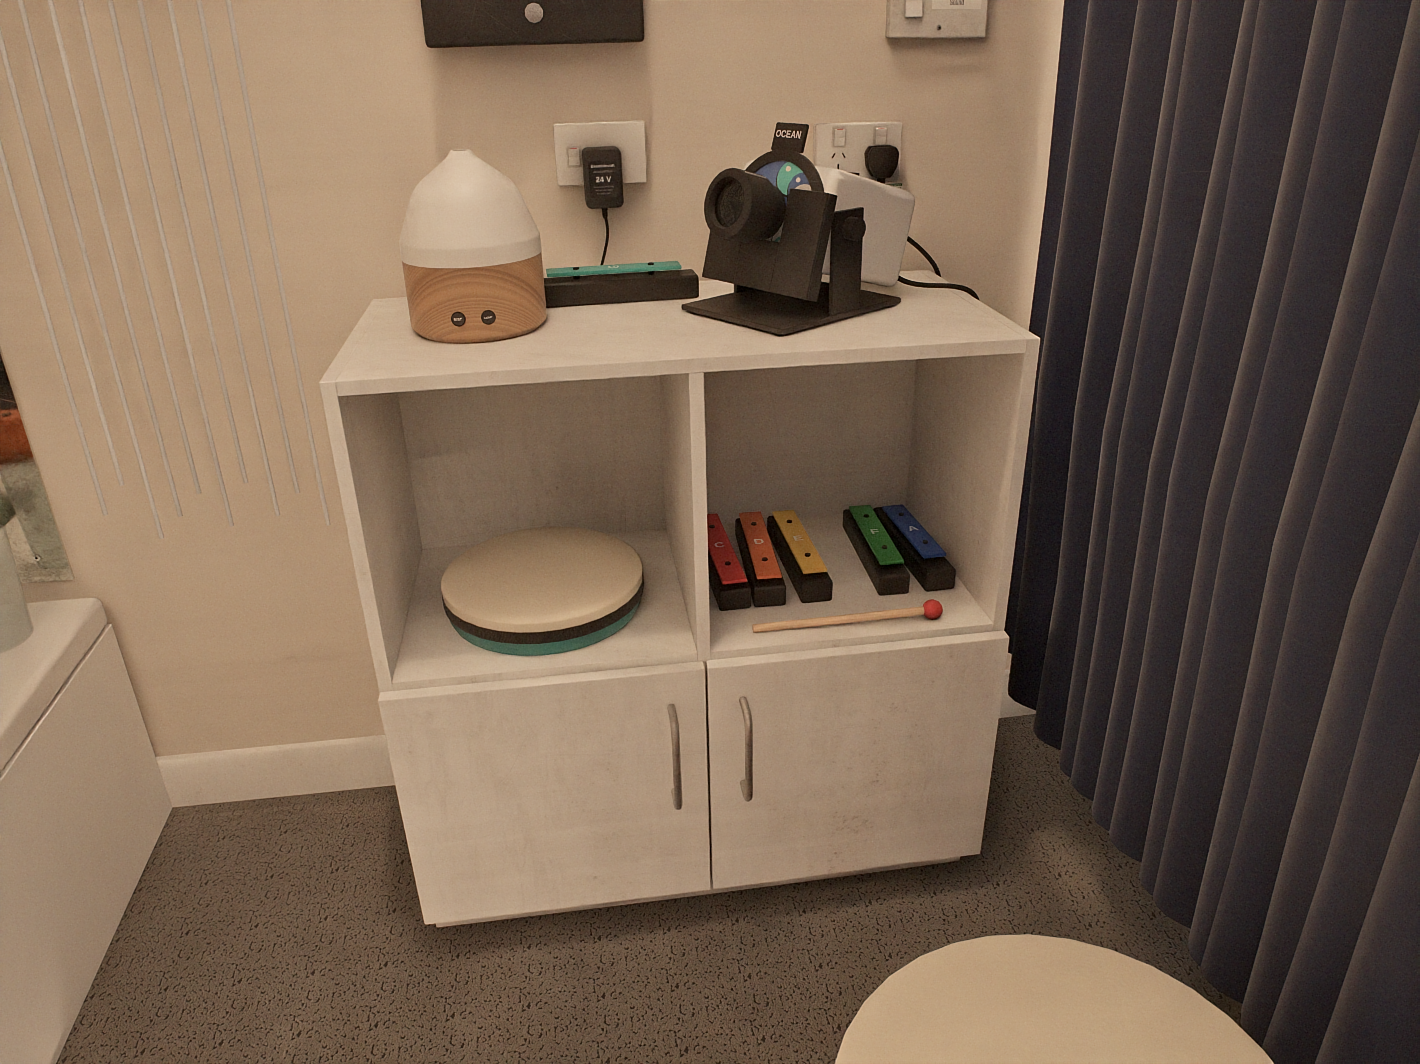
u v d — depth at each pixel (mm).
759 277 1165
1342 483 845
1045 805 1593
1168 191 1063
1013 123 1370
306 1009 1272
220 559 1467
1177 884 1159
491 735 1193
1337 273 853
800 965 1327
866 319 1182
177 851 1527
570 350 1086
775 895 1438
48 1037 1186
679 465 1235
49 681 1275
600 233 1351
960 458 1323
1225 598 1018
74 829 1302
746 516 1451
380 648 1143
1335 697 873
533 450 1432
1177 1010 914
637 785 1258
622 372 1047
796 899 1430
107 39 1163
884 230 1191
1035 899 1420
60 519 1404
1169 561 1115
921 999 934
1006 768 1676
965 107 1351
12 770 1172
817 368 1444
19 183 1214
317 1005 1277
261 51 1195
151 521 1426
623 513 1495
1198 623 1070
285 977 1317
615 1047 1221
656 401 1428
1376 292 797
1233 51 964
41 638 1332
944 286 1270
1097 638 1296
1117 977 950
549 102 1271
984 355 1218
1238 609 1009
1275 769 968
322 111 1235
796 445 1491
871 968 1320
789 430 1479
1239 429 976
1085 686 1349
